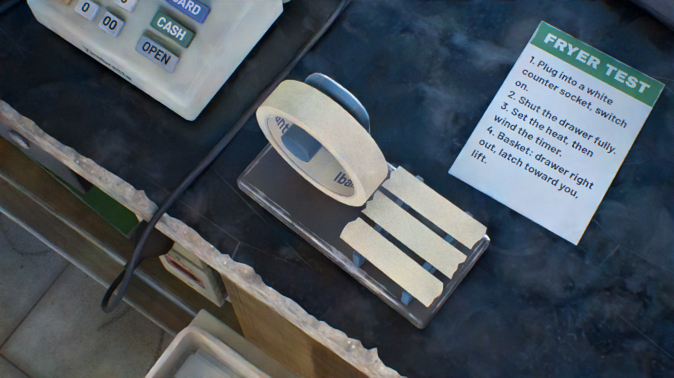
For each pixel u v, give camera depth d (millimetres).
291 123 702
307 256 717
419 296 664
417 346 693
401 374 686
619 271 711
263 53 778
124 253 1262
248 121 757
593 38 781
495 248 718
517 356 690
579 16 788
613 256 716
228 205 732
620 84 765
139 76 734
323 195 717
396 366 688
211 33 723
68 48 781
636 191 734
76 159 749
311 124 628
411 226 682
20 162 1308
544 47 777
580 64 771
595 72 769
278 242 721
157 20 727
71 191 1289
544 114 756
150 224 725
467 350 692
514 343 693
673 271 711
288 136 636
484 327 697
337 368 955
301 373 1117
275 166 726
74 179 897
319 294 707
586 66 770
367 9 792
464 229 681
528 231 723
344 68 773
